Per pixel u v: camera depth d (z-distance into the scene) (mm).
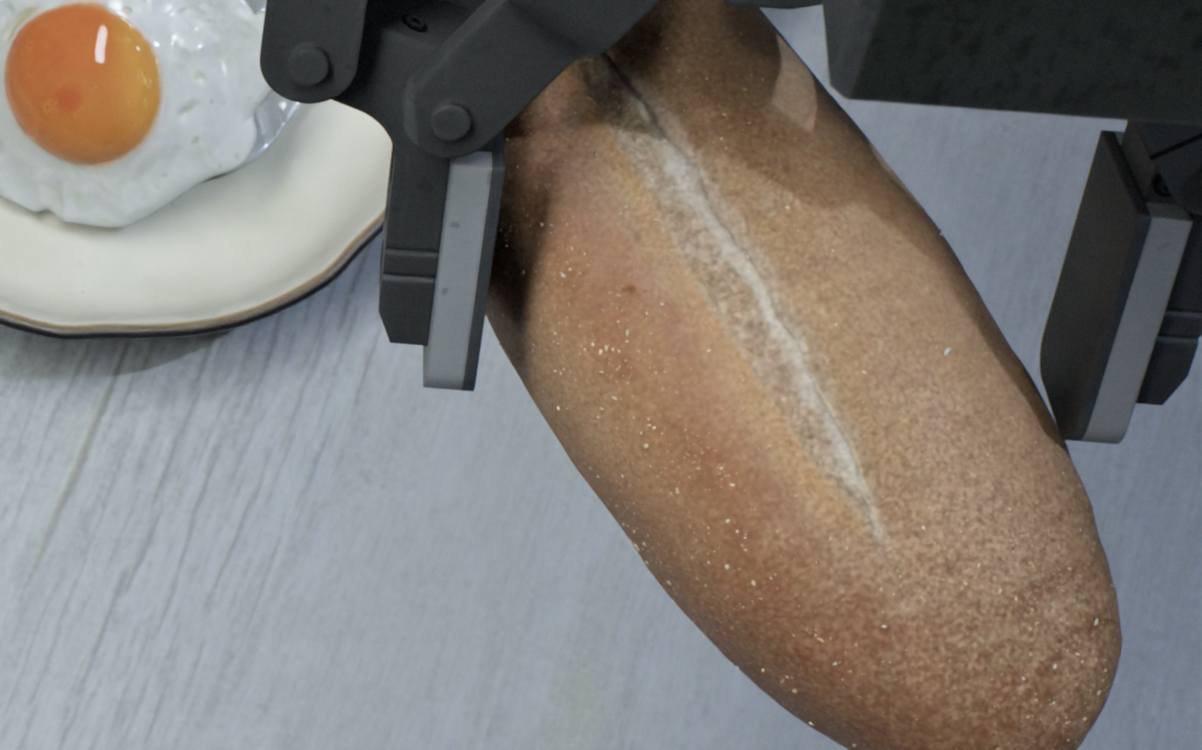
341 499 676
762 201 343
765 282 341
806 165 345
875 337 338
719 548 342
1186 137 313
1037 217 695
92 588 670
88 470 680
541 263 350
